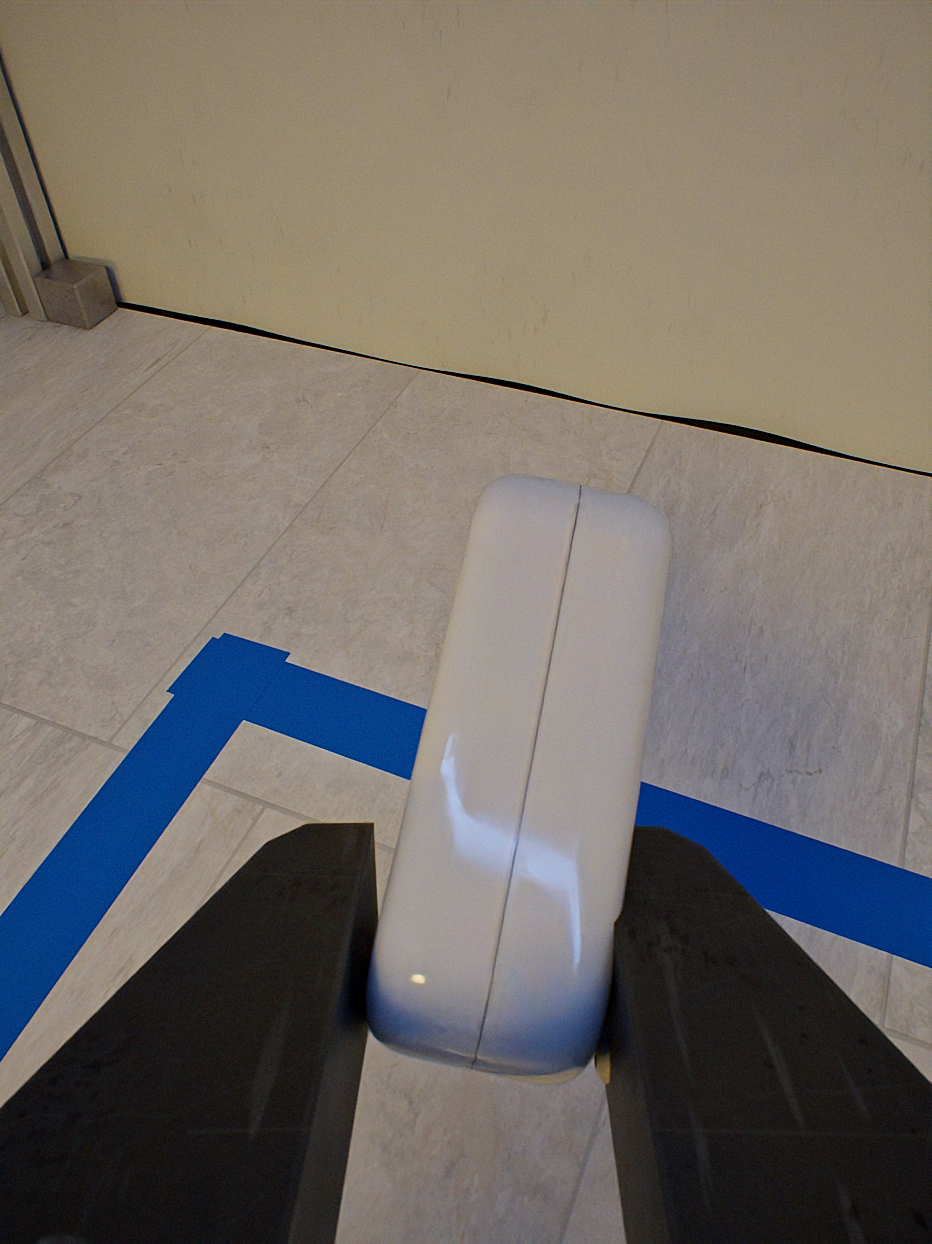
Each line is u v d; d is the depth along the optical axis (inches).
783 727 17.25
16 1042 13.59
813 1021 4.08
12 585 20.29
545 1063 4.51
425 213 22.83
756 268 20.90
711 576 20.04
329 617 19.43
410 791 4.95
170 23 22.19
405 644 18.86
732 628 18.98
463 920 4.57
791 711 17.50
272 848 5.26
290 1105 3.67
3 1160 3.45
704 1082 3.77
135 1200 3.30
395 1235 11.84
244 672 18.42
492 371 25.43
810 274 20.52
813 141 18.73
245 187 24.45
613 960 4.66
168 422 24.43
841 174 18.90
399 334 25.55
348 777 16.69
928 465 22.23
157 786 16.61
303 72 21.61
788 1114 3.63
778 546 20.65
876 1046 3.95
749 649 18.58
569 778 4.84
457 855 4.68
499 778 4.83
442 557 20.62
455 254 23.35
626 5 18.11
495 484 5.59
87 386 25.73
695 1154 3.47
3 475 23.02
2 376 26.19
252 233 25.37
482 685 5.01
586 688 5.02
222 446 23.65
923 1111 3.65
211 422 24.39
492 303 23.99
